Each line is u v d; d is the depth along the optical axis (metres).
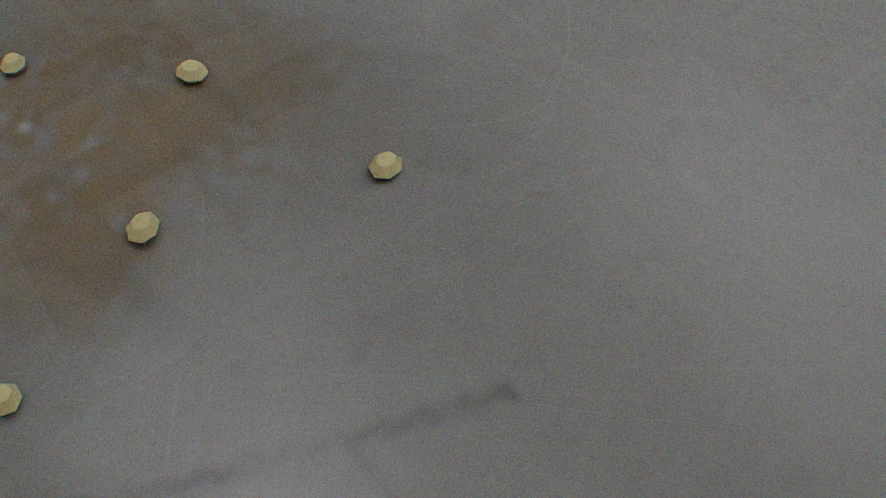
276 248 0.366
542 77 0.438
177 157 0.392
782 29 0.477
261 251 0.365
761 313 0.361
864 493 0.314
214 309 0.347
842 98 0.446
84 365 0.327
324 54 0.438
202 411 0.320
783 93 0.445
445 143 0.407
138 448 0.309
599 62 0.447
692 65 0.452
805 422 0.332
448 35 0.452
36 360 0.327
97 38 0.437
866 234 0.391
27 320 0.337
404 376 0.335
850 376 0.345
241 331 0.342
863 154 0.423
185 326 0.341
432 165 0.398
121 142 0.396
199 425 0.317
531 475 0.314
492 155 0.404
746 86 0.445
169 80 0.421
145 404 0.320
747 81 0.448
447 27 0.456
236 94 0.418
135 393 0.322
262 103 0.415
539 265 0.369
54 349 0.330
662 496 0.311
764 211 0.395
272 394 0.326
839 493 0.314
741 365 0.346
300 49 0.439
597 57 0.450
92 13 0.449
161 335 0.338
